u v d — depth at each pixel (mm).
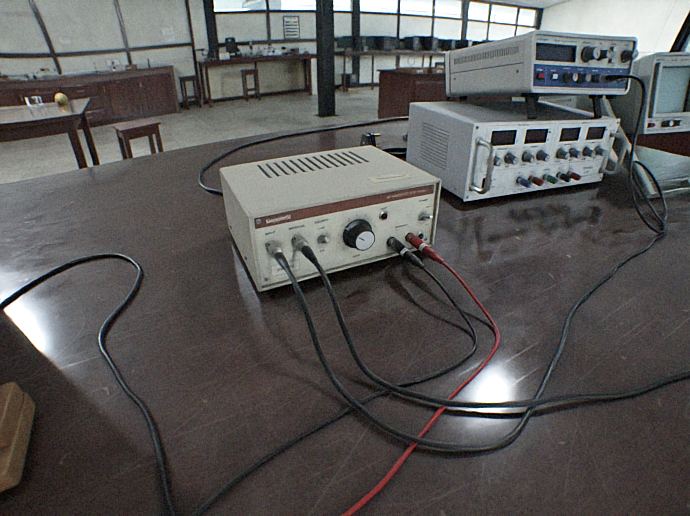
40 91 5311
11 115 2355
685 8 7797
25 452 241
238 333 367
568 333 359
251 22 6982
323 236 414
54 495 225
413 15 8534
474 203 632
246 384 314
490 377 317
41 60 5634
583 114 681
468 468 247
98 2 5643
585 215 599
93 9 5654
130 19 5967
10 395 248
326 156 519
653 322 368
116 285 435
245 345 353
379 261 477
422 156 701
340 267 444
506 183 630
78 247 517
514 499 226
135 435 266
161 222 580
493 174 608
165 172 795
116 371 314
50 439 259
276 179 443
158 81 6115
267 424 280
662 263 470
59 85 5407
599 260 477
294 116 5748
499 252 495
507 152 596
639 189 627
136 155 4199
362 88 8701
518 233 541
